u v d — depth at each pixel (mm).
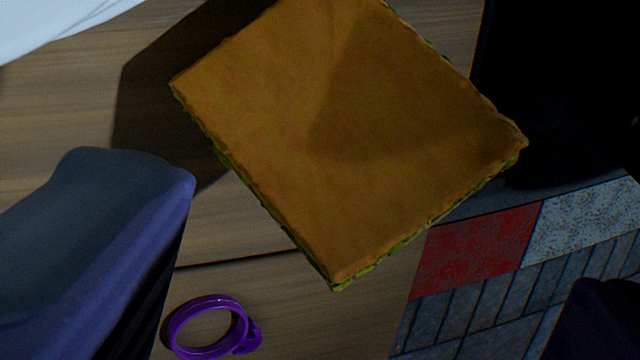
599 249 1442
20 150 164
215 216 180
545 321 1505
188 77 143
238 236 184
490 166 106
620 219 1412
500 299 1420
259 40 139
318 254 113
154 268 54
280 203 121
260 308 196
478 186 120
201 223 180
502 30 1130
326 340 208
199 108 139
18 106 159
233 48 141
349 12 132
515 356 1536
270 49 137
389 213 111
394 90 121
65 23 70
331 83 127
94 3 73
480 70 1152
